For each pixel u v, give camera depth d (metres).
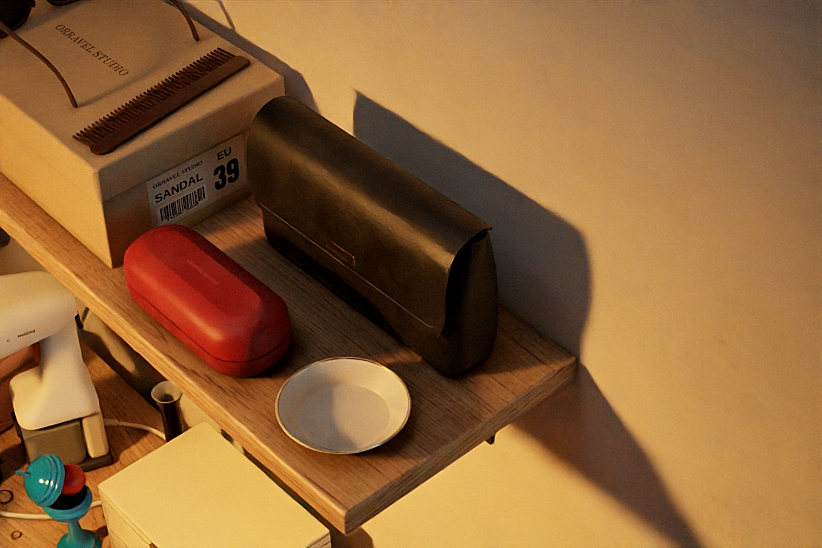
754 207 0.973
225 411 1.154
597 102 1.044
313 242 1.217
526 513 1.369
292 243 1.259
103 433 1.791
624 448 1.207
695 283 1.052
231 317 1.152
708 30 0.933
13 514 1.749
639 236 1.075
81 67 1.325
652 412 1.157
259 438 1.132
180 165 1.276
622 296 1.121
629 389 1.166
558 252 1.157
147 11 1.396
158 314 1.203
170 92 1.292
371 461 1.114
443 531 1.508
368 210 1.143
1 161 1.373
